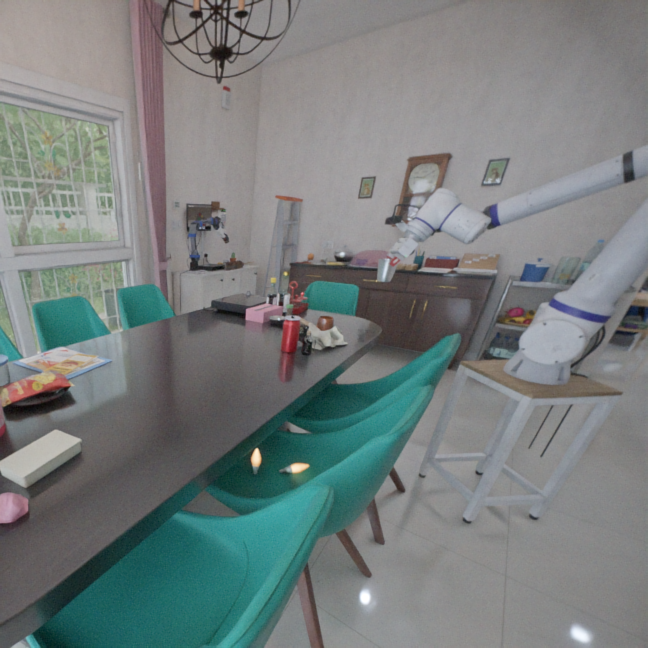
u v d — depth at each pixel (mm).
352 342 1584
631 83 2279
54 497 704
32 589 526
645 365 3252
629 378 2992
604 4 2241
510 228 2883
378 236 3515
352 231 3652
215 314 2095
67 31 2221
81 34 2287
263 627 380
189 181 3372
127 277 3227
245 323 1902
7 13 1973
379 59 3035
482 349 2960
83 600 815
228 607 786
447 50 2756
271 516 735
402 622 1194
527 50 2503
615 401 1295
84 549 590
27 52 2097
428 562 1402
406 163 3168
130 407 1045
